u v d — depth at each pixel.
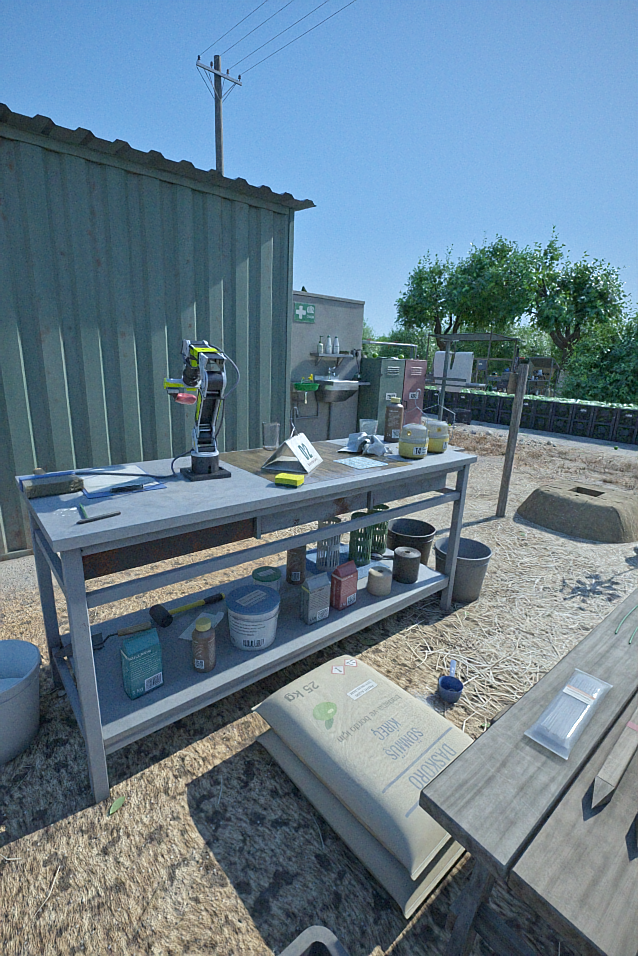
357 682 1.405
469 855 1.143
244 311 3.238
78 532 1.038
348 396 5.401
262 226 3.172
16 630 1.981
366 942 0.962
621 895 0.534
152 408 2.987
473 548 2.506
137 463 1.690
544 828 0.611
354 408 5.889
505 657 1.924
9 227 2.297
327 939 0.732
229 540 1.421
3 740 1.317
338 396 5.291
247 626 1.565
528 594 2.463
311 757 1.185
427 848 0.978
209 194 2.885
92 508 1.197
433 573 2.252
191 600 1.917
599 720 0.805
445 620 2.197
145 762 1.370
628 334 13.559
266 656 1.581
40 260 2.398
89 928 0.964
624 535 3.259
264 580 1.906
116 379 2.805
